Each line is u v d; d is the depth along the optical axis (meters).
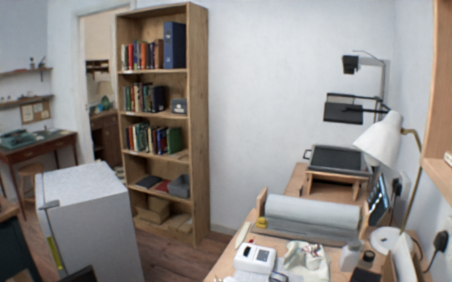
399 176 1.038
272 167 1.957
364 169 1.689
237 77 1.906
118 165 3.738
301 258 0.657
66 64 2.621
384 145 0.568
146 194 2.448
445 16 0.319
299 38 1.674
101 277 1.198
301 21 1.640
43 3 2.524
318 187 1.426
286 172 1.922
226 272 0.666
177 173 2.279
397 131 0.579
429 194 0.739
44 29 2.623
